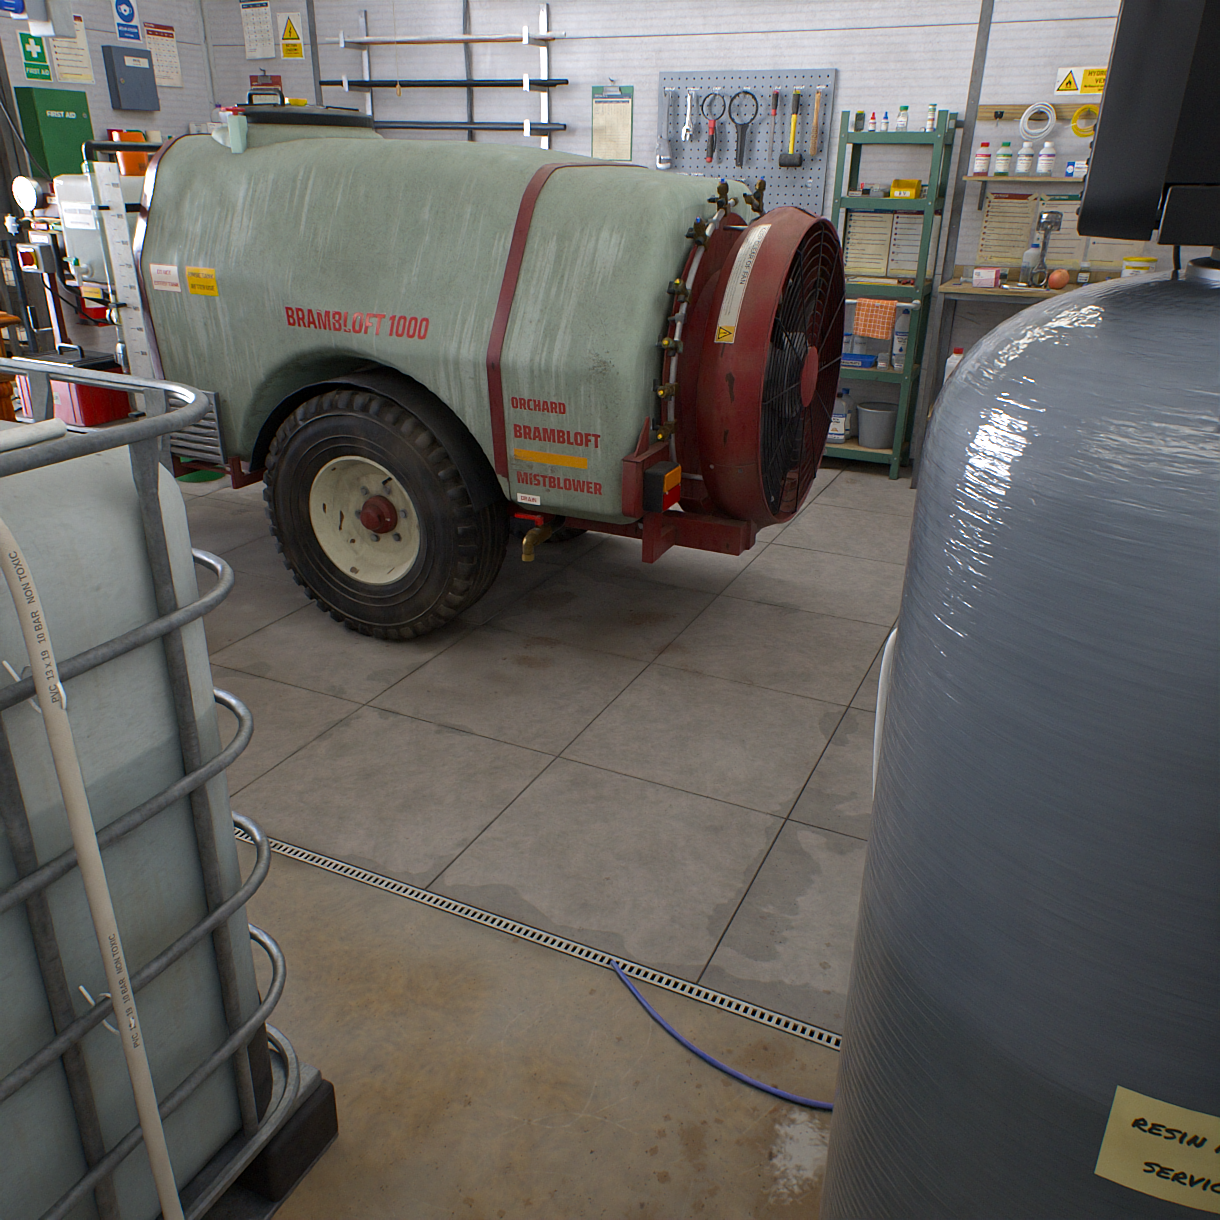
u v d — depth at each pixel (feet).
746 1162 5.192
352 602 10.533
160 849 3.931
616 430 8.676
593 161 10.187
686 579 12.320
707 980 6.314
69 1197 3.724
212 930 4.100
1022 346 1.791
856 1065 2.451
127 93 18.411
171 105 19.522
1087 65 14.209
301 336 9.652
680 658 10.364
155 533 3.554
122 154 10.606
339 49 18.841
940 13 14.712
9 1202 3.625
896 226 15.877
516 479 9.287
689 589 12.055
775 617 11.337
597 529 10.140
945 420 1.905
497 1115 5.415
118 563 3.514
